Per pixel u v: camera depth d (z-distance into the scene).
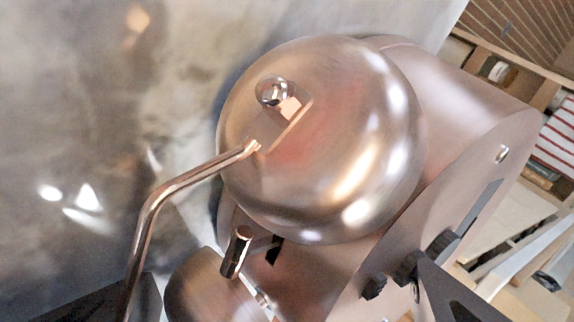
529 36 2.699
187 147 0.118
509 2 2.209
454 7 0.168
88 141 0.097
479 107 0.112
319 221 0.085
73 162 0.097
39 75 0.081
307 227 0.086
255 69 0.097
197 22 0.097
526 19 2.499
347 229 0.088
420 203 0.104
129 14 0.086
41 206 0.098
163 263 0.142
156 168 0.115
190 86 0.106
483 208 0.162
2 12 0.071
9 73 0.077
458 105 0.112
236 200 0.095
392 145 0.081
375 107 0.081
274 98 0.079
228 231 0.137
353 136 0.080
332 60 0.088
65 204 0.103
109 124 0.098
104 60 0.088
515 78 1.511
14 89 0.080
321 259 0.109
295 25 0.117
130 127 0.102
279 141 0.085
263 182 0.086
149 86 0.099
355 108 0.082
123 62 0.091
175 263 0.147
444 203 0.119
